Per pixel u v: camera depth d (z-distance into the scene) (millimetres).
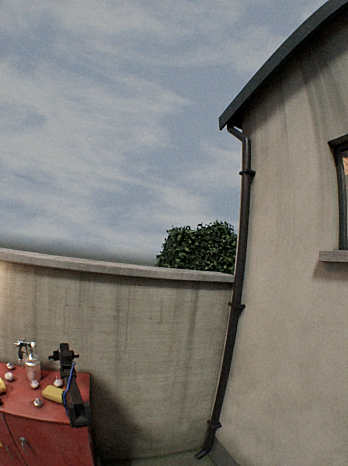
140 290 1351
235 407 1266
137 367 1316
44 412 701
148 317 1363
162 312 1399
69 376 758
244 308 1430
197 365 1481
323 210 934
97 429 1165
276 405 951
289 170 1177
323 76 871
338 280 810
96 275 1253
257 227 1425
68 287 1186
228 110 1693
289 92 1160
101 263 1268
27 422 625
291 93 1143
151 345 1361
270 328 1163
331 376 714
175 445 1381
